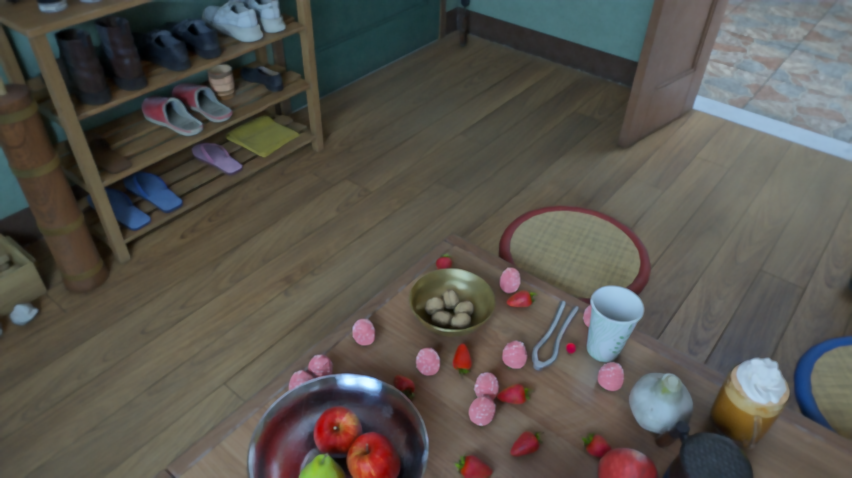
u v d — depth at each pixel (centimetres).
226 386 151.4
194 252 187.3
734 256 190.3
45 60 142.6
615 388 98.1
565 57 284.8
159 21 190.6
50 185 153.3
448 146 234.0
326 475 79.9
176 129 185.6
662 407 90.7
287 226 197.2
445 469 88.8
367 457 82.1
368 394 92.7
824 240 196.8
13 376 152.4
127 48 158.0
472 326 107.6
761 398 85.2
